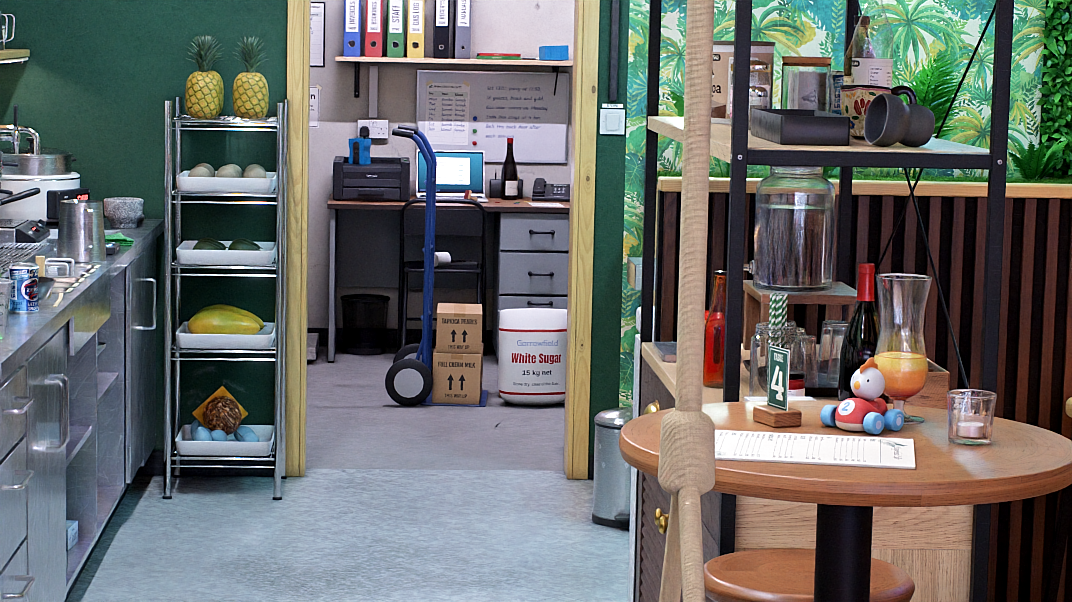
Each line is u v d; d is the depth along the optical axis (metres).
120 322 7.183
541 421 9.357
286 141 7.941
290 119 7.965
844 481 2.833
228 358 8.056
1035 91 8.129
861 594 3.130
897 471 2.897
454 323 9.680
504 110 11.280
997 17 3.826
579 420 8.155
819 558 3.138
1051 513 5.482
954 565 3.949
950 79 7.728
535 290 10.818
